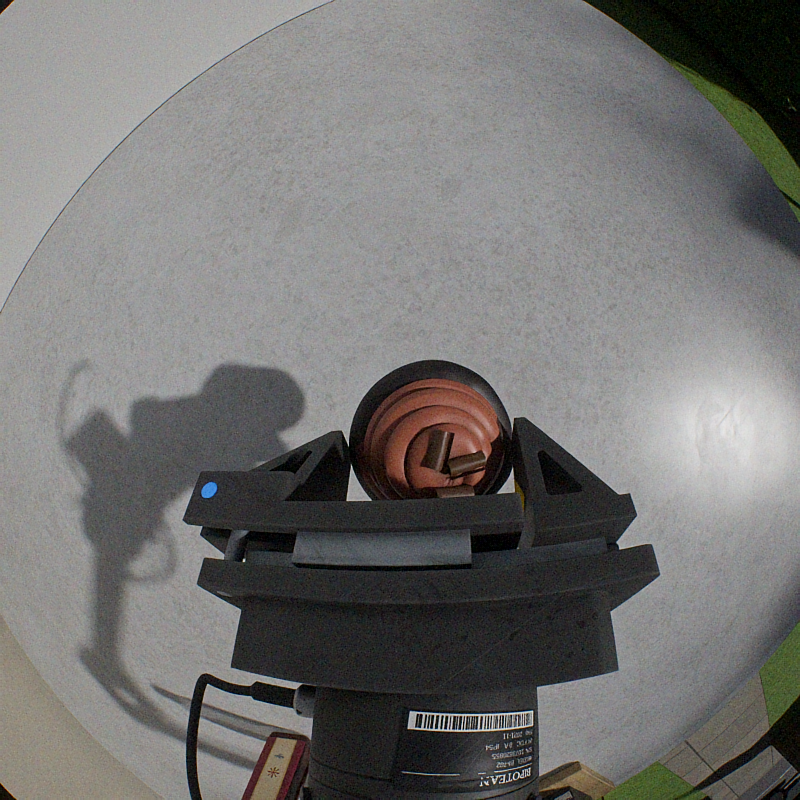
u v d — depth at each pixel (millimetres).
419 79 286
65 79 154
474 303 283
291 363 288
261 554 82
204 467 291
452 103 285
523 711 55
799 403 266
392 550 74
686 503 274
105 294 297
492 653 56
